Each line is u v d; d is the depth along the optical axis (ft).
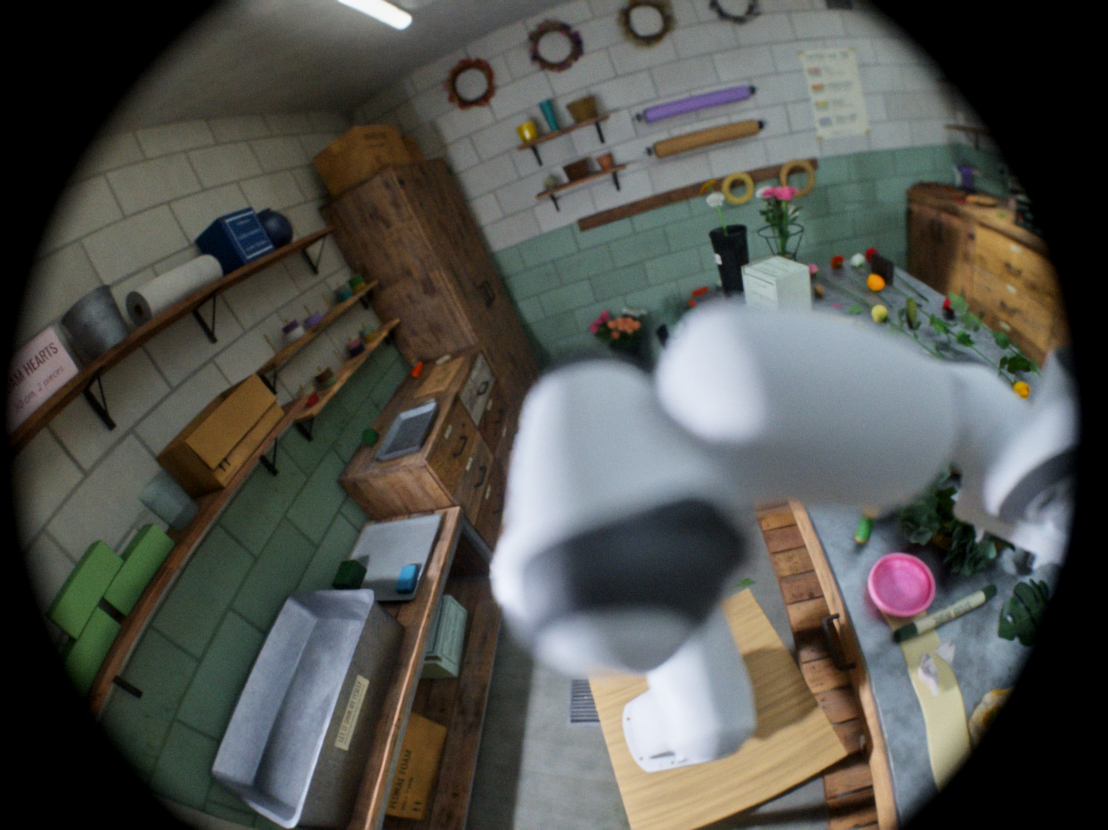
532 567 0.553
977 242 4.771
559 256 8.798
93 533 2.216
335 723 2.601
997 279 4.540
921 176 6.118
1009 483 0.663
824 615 3.577
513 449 7.583
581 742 4.130
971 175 5.377
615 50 5.958
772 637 2.171
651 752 1.785
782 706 1.827
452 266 6.809
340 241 6.148
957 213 5.082
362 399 6.246
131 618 1.936
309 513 4.749
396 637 3.632
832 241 7.633
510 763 4.162
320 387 5.416
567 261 8.850
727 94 5.906
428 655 4.536
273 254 4.067
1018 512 0.654
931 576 1.601
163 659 2.482
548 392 0.856
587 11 5.498
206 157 3.739
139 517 2.699
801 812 2.584
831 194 6.989
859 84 5.309
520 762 4.140
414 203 5.899
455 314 6.864
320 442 5.213
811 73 5.474
